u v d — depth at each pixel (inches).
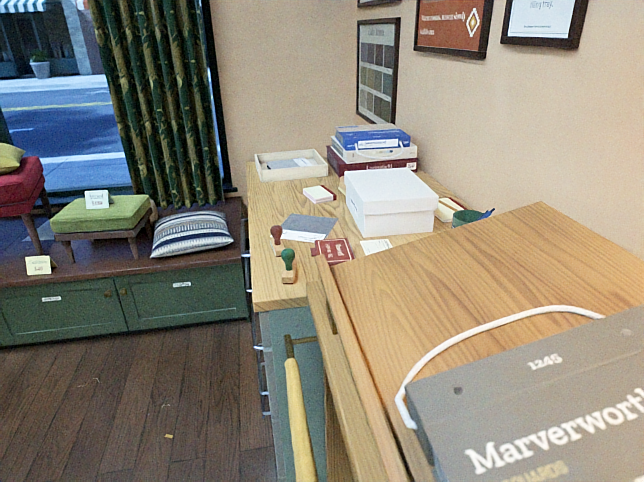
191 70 85.05
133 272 73.99
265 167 64.25
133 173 92.27
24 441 61.13
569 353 16.18
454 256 28.25
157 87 84.38
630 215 28.73
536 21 35.24
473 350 20.97
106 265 74.92
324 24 91.24
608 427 13.37
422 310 24.44
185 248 76.26
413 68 63.44
